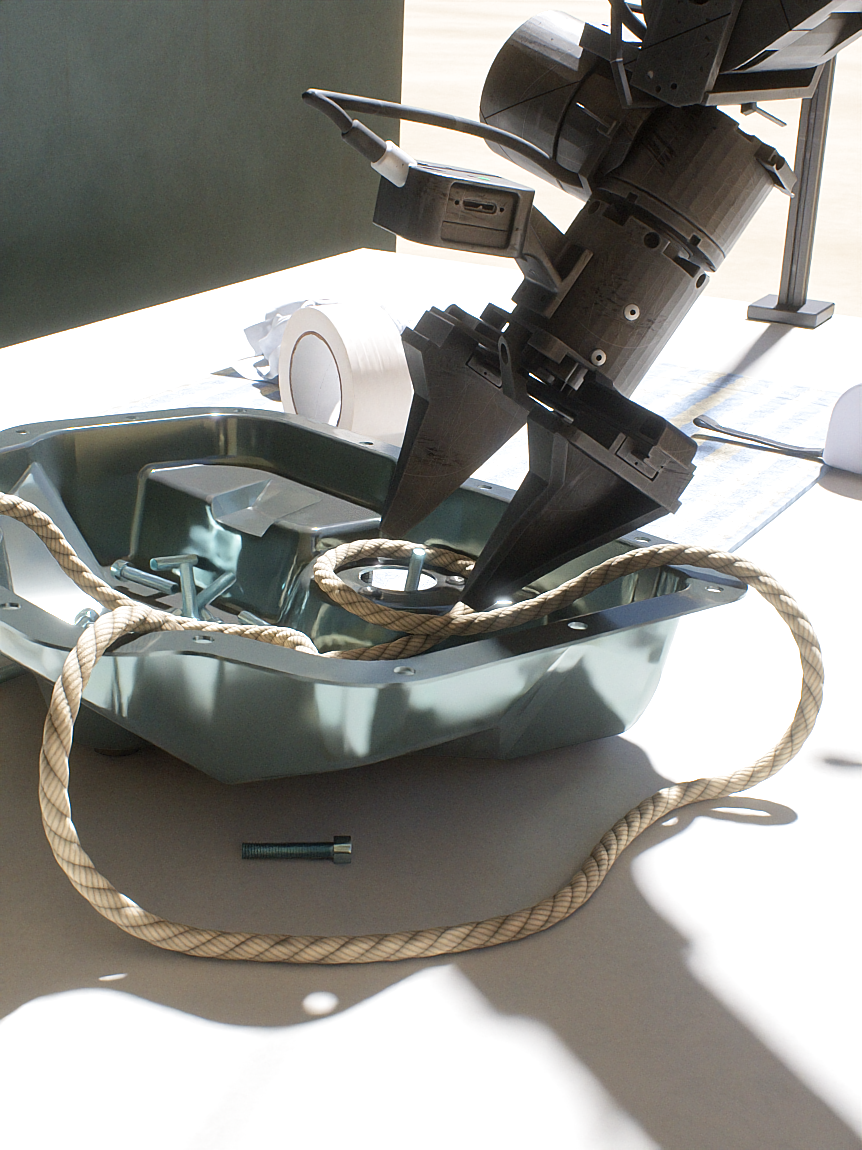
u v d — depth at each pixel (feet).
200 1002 1.589
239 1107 1.451
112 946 1.669
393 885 1.798
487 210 1.924
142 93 5.241
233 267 5.877
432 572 2.379
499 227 1.933
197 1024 1.557
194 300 4.524
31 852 1.830
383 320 3.061
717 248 2.045
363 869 1.826
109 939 1.681
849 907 1.796
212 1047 1.526
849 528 2.973
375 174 6.613
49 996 1.588
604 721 2.070
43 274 5.006
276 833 1.890
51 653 1.764
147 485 2.626
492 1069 1.514
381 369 3.012
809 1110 1.480
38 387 3.625
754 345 4.302
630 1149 1.422
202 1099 1.459
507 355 2.084
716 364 4.090
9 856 1.820
